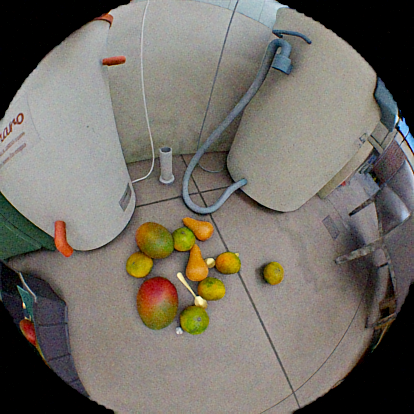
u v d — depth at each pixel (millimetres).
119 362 195
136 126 480
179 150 687
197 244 451
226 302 359
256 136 390
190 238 395
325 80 148
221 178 657
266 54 187
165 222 474
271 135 343
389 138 213
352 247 581
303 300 382
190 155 722
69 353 139
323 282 431
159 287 276
